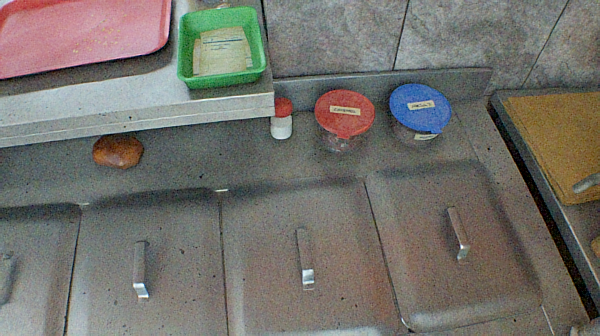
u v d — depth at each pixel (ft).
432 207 2.453
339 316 2.072
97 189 2.557
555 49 2.785
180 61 2.092
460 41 2.654
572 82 3.100
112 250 2.271
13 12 2.628
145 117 2.120
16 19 2.583
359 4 2.352
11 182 2.583
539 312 2.090
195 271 2.210
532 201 2.519
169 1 2.534
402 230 2.363
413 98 2.713
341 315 2.075
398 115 2.610
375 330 2.031
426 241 2.321
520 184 2.597
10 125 2.005
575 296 2.136
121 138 2.657
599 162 2.526
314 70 2.738
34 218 2.382
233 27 2.434
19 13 2.628
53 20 2.552
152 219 2.395
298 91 2.792
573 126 2.718
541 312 2.090
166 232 2.346
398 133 2.760
